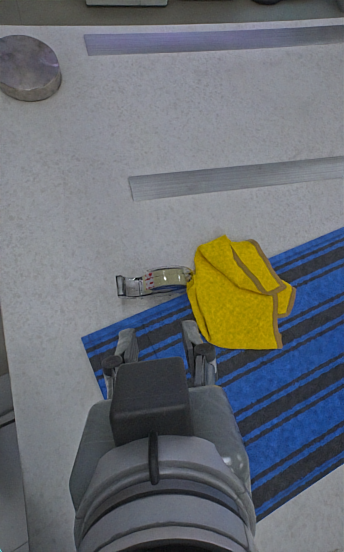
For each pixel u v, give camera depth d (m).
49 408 0.375
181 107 0.523
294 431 0.413
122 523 0.096
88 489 0.115
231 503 0.108
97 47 0.521
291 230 0.497
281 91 0.570
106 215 0.450
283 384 0.427
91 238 0.438
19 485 0.790
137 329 0.413
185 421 0.118
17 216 0.428
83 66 0.510
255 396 0.416
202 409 0.142
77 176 0.458
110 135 0.485
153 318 0.420
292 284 0.468
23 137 0.460
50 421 0.372
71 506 0.354
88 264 0.428
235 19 1.654
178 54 0.551
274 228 0.493
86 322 0.408
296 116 0.561
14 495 0.784
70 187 0.452
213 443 0.123
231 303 0.423
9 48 0.469
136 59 0.532
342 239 0.505
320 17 1.766
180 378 0.132
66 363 0.391
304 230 0.501
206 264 0.449
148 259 0.444
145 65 0.532
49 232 0.430
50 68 0.472
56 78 0.475
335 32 0.628
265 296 0.433
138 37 0.541
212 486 0.110
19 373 0.379
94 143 0.477
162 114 0.512
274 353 0.436
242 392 0.415
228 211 0.486
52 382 0.383
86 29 0.530
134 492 0.104
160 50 0.544
